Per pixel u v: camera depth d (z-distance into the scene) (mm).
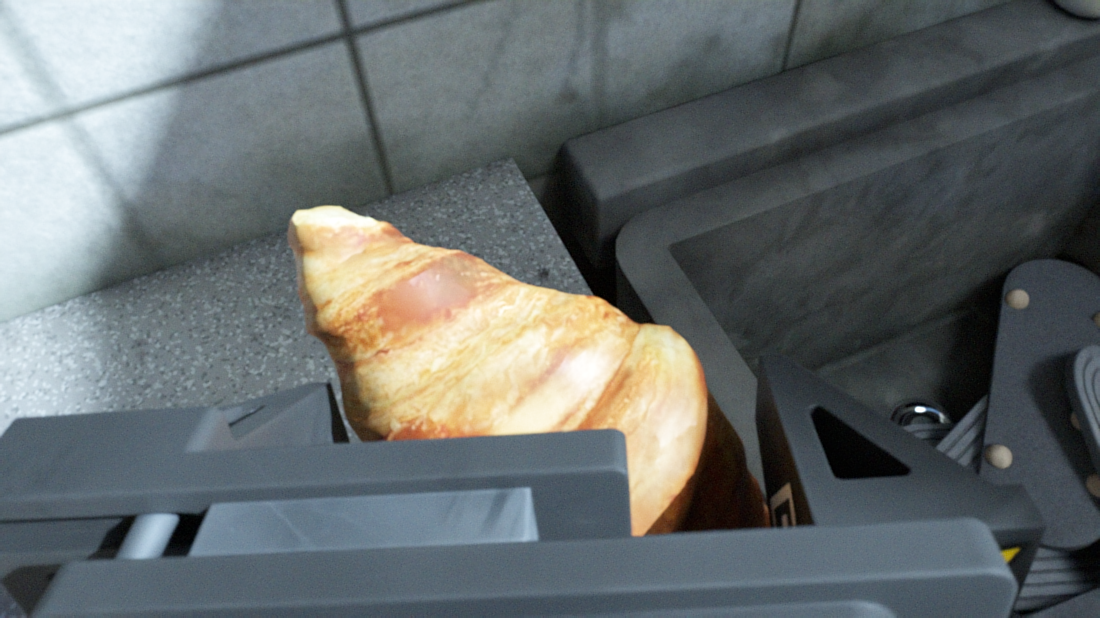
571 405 142
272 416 131
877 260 671
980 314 814
